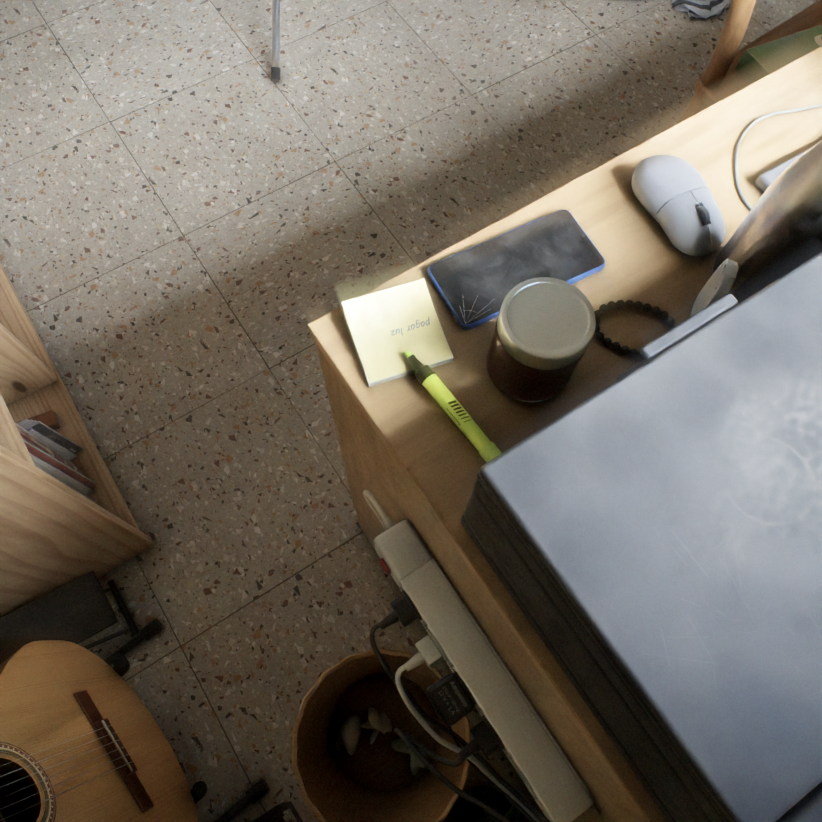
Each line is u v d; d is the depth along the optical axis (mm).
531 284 514
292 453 1329
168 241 1509
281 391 1377
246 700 1162
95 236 1510
